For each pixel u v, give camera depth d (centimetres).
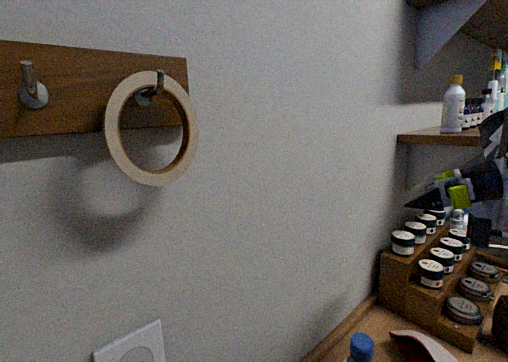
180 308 39.2
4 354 26.8
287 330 56.6
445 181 45.6
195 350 41.8
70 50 25.8
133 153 32.3
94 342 32.1
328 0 51.9
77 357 31.1
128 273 33.7
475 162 147.7
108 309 32.7
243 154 43.2
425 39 77.6
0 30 23.8
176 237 37.4
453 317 67.3
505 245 109.1
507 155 39.5
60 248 28.7
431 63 90.1
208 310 42.5
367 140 68.5
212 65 37.6
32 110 24.5
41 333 28.6
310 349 63.4
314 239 58.7
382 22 66.1
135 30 30.8
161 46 32.9
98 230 30.9
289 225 52.7
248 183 44.6
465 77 117.7
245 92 41.9
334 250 64.7
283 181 50.0
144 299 35.5
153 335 36.0
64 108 26.0
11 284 26.5
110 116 25.5
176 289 38.4
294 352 59.3
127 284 33.8
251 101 42.9
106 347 32.4
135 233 33.6
